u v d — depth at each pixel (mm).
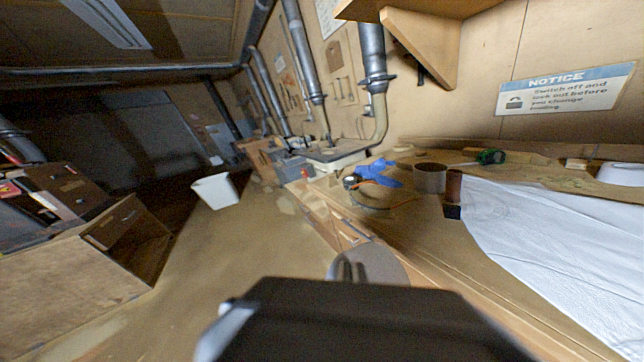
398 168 631
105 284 932
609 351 155
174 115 3965
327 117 1403
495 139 598
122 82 3210
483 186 424
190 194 2648
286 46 1391
